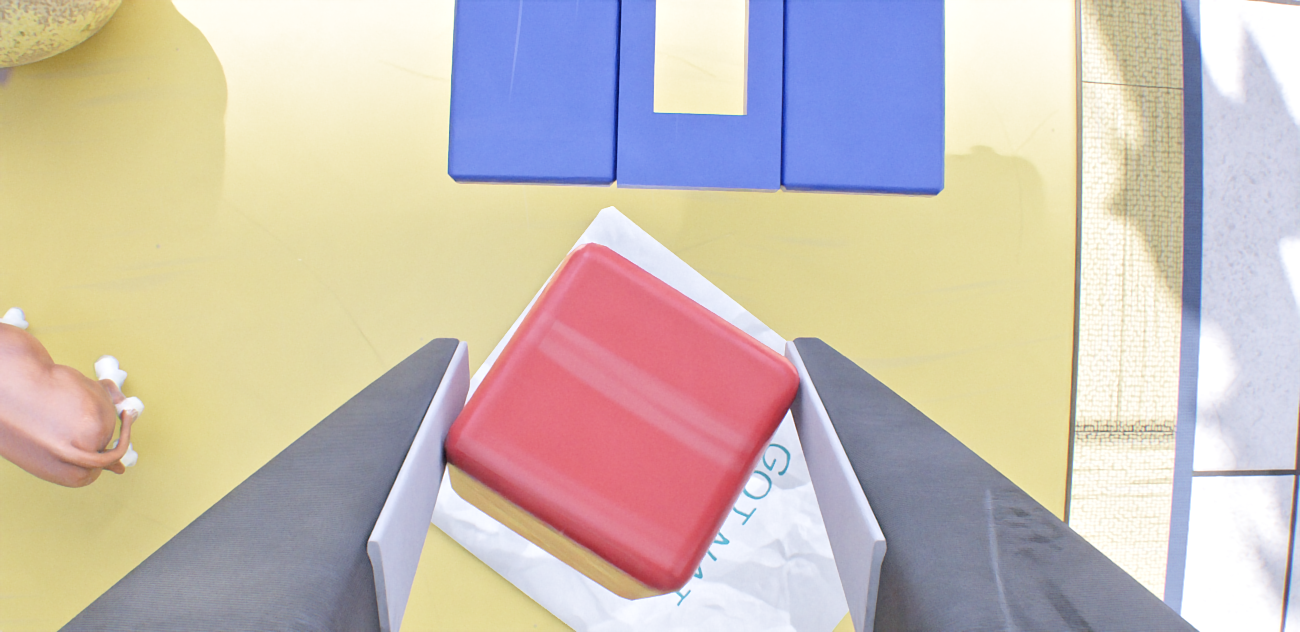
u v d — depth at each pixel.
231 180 0.390
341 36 0.389
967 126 0.391
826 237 0.391
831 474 0.123
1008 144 0.391
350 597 0.094
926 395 0.392
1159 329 0.893
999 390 0.392
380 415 0.130
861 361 0.391
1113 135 0.892
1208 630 0.902
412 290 0.390
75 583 0.391
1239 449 0.900
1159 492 0.895
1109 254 0.893
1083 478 0.894
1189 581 0.901
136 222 0.389
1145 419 0.894
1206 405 0.899
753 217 0.391
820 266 0.391
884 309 0.391
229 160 0.389
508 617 0.392
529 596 0.390
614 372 0.138
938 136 0.281
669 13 0.390
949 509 0.106
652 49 0.280
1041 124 0.391
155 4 0.389
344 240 0.390
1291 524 0.901
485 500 0.146
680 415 0.138
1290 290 0.899
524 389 0.136
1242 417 0.900
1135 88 0.891
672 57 0.390
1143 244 0.893
